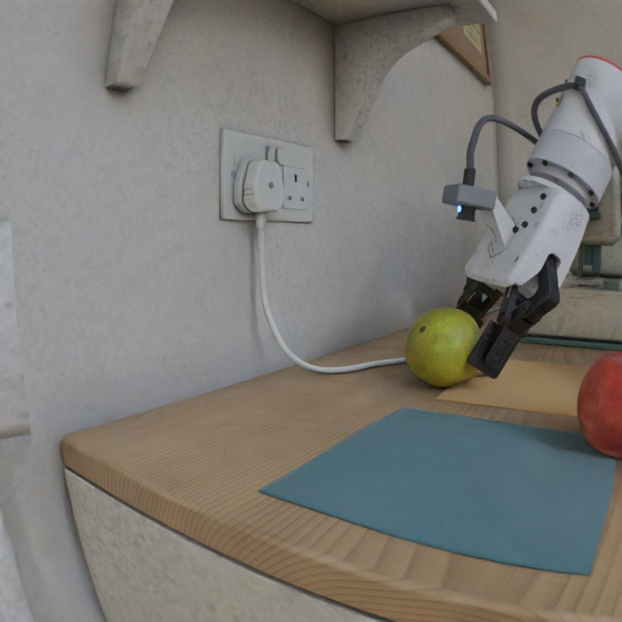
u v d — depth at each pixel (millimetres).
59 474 344
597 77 401
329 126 617
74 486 315
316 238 610
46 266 332
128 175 386
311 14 567
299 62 557
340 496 252
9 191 299
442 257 952
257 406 402
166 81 405
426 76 859
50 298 337
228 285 494
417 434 338
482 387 445
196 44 427
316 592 201
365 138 691
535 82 1166
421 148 849
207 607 248
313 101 585
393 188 769
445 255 965
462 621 164
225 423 361
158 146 408
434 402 408
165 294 430
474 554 192
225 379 498
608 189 574
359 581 188
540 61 1147
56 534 337
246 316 518
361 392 440
